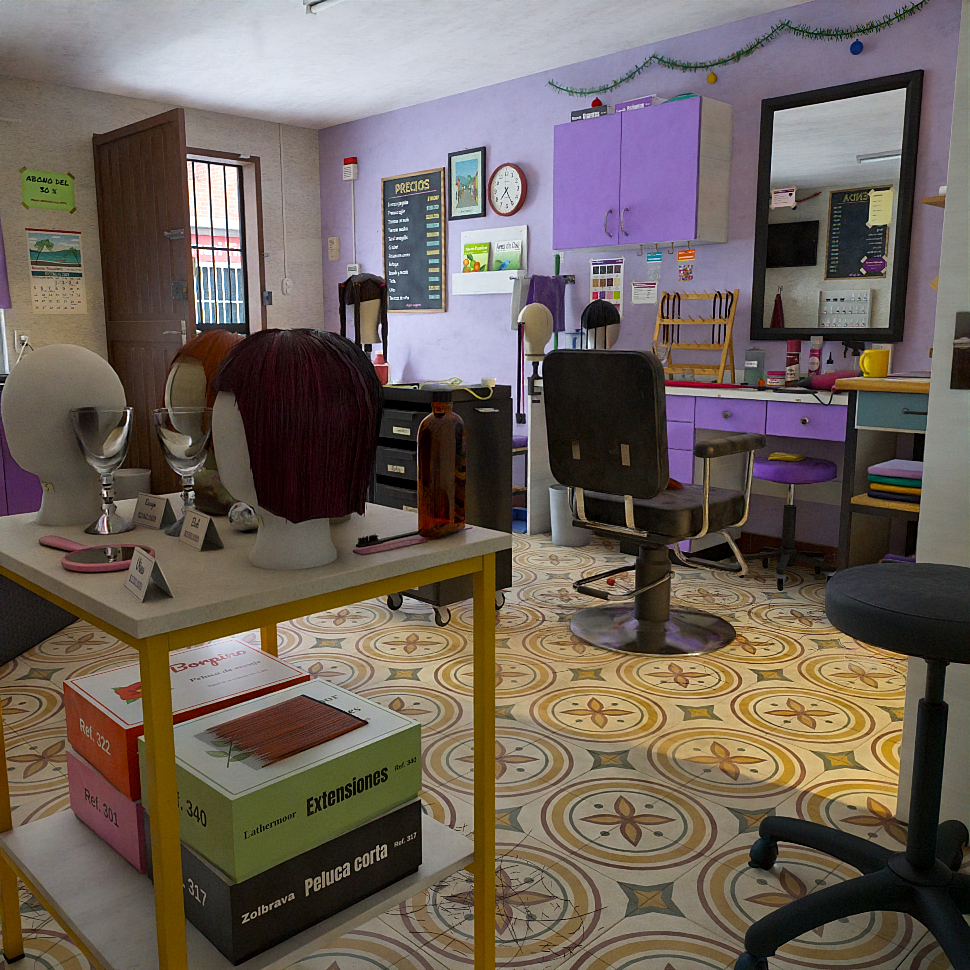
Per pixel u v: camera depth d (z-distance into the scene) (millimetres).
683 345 4230
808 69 3848
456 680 2815
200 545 1278
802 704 2634
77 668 2924
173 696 1491
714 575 3983
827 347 3931
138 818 1397
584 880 1804
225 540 1344
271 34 4221
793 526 3835
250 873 1203
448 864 1441
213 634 1072
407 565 1243
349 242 6181
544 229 4964
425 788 2161
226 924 1208
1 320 5077
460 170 5348
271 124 6030
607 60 4549
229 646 1721
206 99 5435
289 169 6162
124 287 5217
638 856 1885
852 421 3183
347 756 1293
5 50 4471
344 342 1446
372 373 1455
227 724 1379
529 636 3210
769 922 1508
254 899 1216
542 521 4791
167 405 1566
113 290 5323
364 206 6023
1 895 1557
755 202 4085
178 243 4711
